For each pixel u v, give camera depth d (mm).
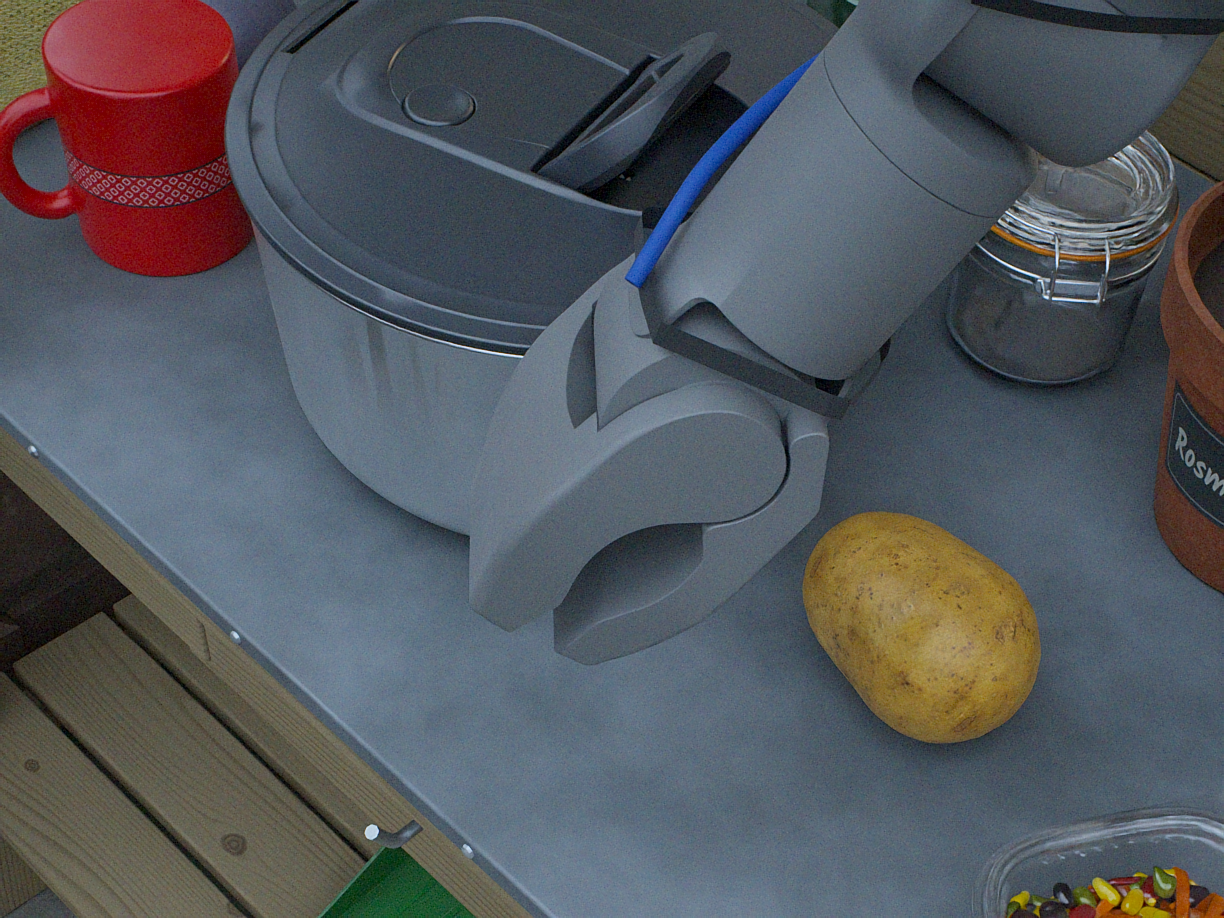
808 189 514
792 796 736
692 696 762
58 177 926
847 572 730
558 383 594
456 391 713
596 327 589
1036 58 478
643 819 725
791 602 796
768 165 522
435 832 736
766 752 748
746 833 725
